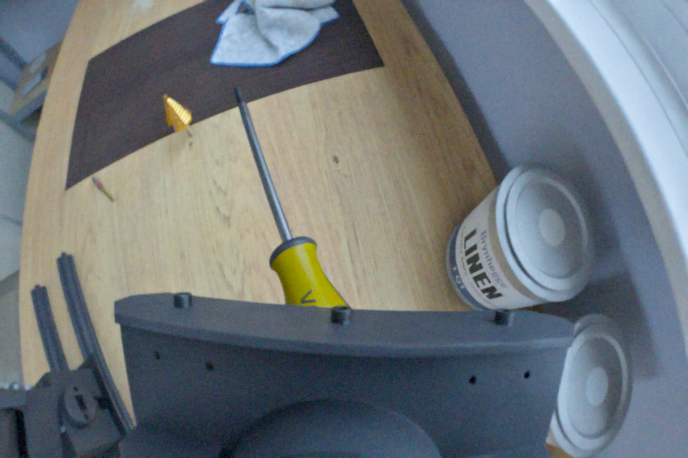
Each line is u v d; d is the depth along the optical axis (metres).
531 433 0.059
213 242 0.312
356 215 0.326
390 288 0.308
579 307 0.285
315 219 0.323
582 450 0.160
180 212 0.318
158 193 0.323
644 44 0.157
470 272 0.259
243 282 0.303
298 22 0.365
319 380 0.057
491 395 0.058
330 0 0.400
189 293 0.059
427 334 0.053
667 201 0.117
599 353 0.178
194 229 0.314
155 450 0.051
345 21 0.405
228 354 0.057
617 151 0.193
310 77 0.372
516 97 0.305
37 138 0.342
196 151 0.339
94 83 0.369
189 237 0.312
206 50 0.384
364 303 0.303
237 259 0.308
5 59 0.736
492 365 0.058
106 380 0.243
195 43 0.388
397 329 0.055
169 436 0.057
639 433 0.200
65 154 0.334
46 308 0.267
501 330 0.055
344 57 0.383
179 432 0.058
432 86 0.379
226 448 0.058
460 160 0.351
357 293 0.306
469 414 0.058
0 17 0.597
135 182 0.326
